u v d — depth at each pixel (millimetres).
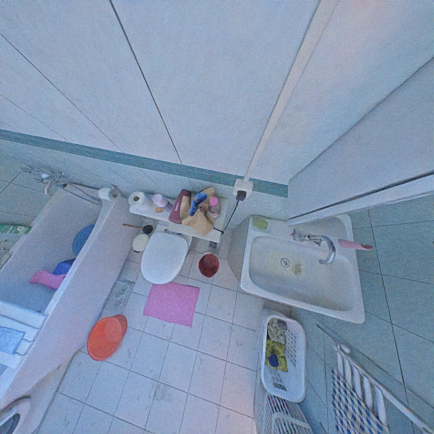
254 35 126
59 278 1014
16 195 919
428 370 458
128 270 1384
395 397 474
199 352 1132
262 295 569
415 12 97
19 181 918
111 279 1243
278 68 143
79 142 416
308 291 678
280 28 118
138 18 133
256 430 916
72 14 142
